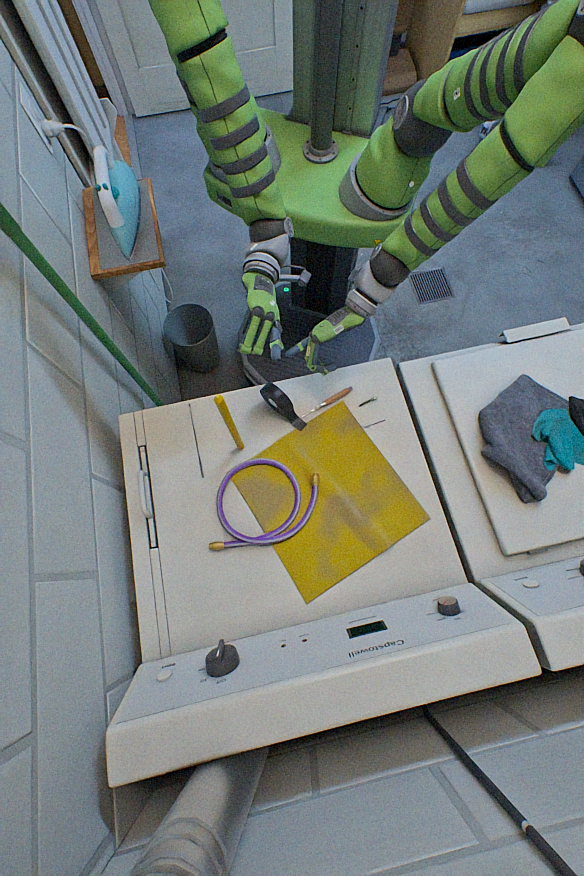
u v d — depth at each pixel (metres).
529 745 0.667
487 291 2.138
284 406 0.896
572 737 0.662
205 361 1.900
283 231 0.706
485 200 0.584
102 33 2.206
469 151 2.440
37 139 0.955
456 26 2.158
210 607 0.834
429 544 0.866
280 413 0.949
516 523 0.855
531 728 0.721
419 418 0.954
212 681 0.682
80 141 1.217
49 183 0.964
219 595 0.841
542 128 0.502
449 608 0.718
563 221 2.268
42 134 0.977
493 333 2.061
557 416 0.897
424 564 0.853
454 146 2.455
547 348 0.980
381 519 0.882
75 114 1.066
